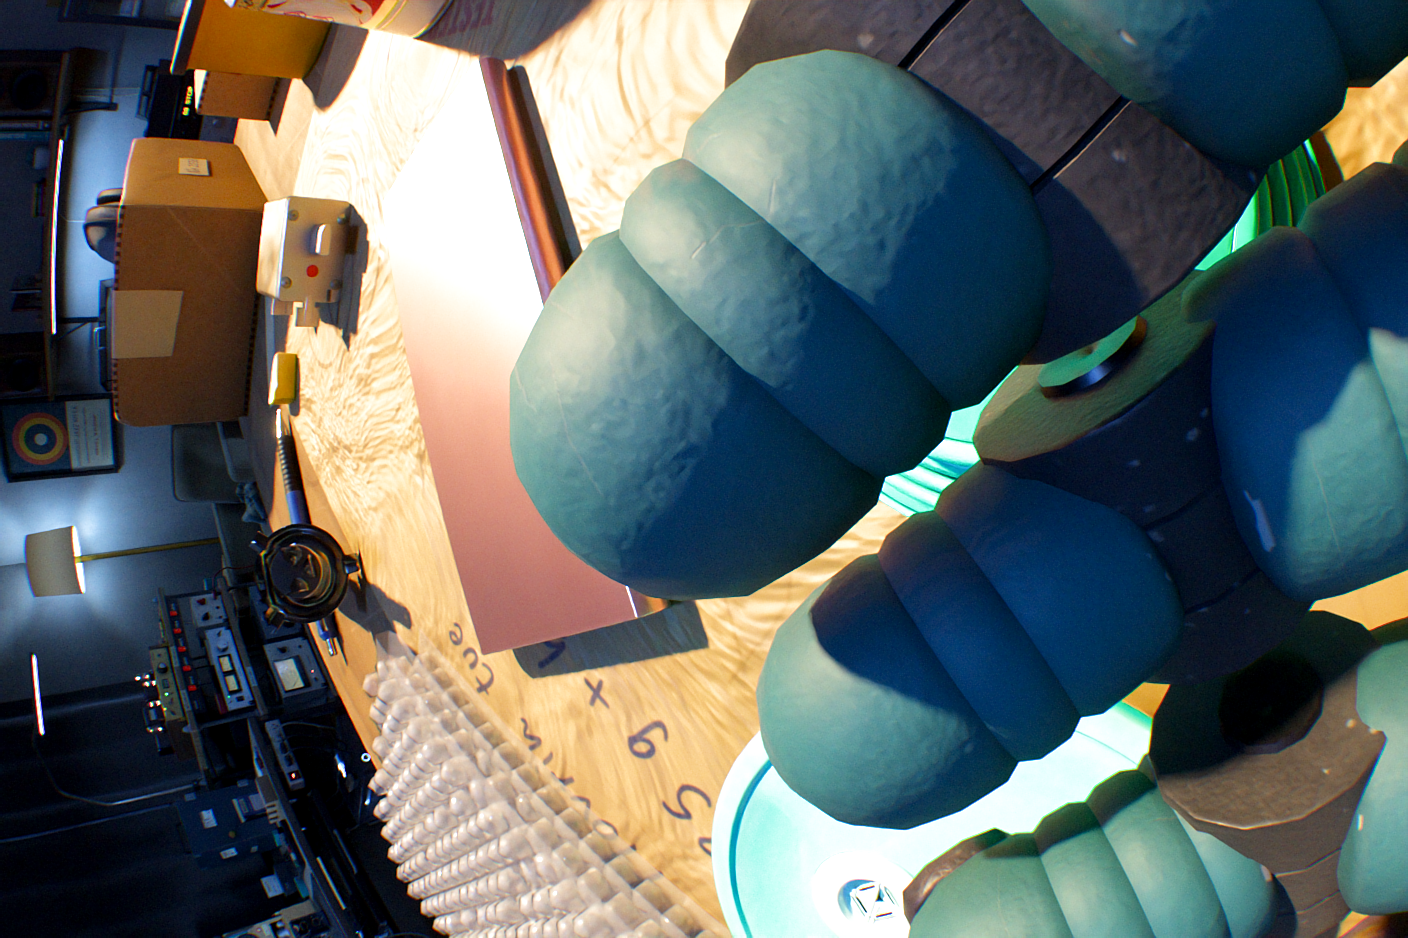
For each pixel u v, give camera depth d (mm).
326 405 270
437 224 165
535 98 148
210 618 1802
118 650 1949
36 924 958
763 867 92
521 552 148
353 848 1873
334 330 257
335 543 251
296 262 230
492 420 151
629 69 125
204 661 2155
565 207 143
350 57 247
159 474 2285
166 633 1645
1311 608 53
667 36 117
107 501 2144
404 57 204
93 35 1165
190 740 1534
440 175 164
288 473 309
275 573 223
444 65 181
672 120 119
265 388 365
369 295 226
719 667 123
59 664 1729
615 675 144
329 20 170
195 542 2400
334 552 254
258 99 353
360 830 1945
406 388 207
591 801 157
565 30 139
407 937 1686
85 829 1309
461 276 157
